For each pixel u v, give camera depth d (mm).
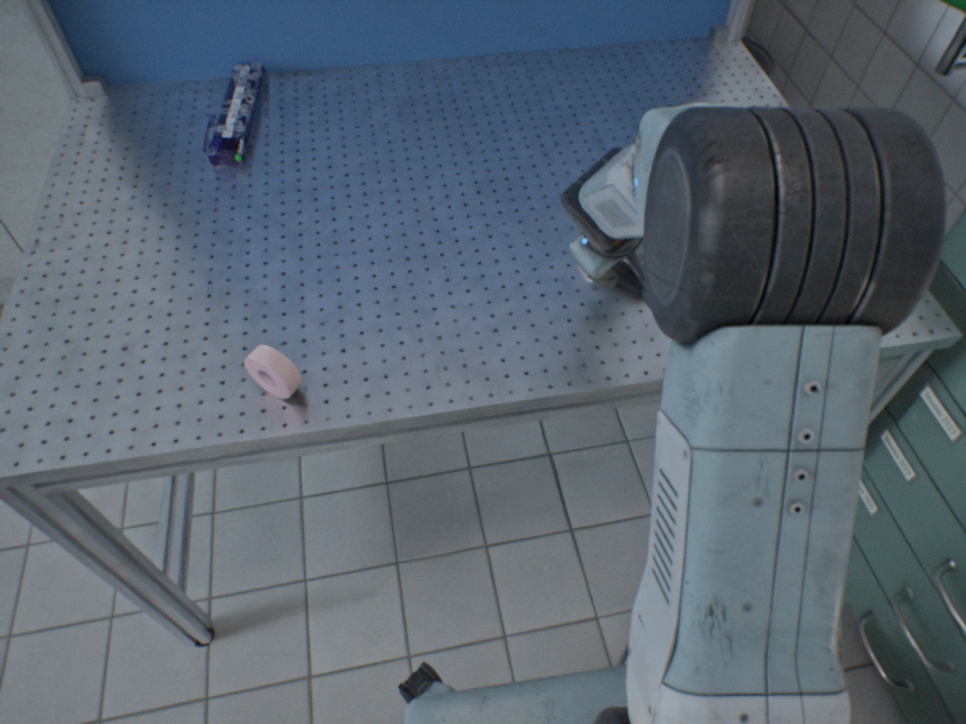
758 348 280
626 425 1747
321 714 1344
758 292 268
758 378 284
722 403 287
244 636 1429
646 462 1686
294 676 1385
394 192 1097
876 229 258
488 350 911
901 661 1276
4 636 1423
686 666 319
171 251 1011
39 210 1059
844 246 260
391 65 1315
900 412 1179
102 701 1354
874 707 1368
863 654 1427
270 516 1587
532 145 1175
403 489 1633
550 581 1508
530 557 1539
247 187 1098
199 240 1025
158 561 1292
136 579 1101
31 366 884
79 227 1038
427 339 921
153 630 1433
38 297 954
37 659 1396
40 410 845
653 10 1331
